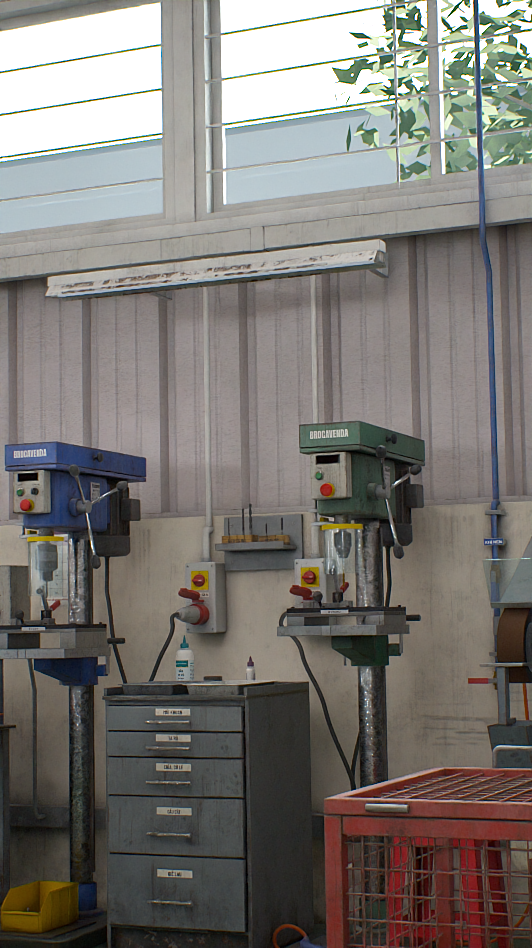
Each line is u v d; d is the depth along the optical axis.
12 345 6.588
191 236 6.047
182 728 5.153
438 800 2.607
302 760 5.462
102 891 6.047
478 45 5.628
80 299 5.852
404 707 5.643
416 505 5.464
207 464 5.984
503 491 5.731
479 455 5.779
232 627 5.920
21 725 6.235
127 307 6.377
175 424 6.284
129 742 5.222
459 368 5.828
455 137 5.790
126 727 5.231
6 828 5.649
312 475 5.080
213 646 5.944
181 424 6.247
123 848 5.203
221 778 5.088
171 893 5.125
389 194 5.869
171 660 6.006
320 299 6.059
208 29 6.252
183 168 6.195
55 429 6.464
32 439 6.502
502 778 3.093
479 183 5.588
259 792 5.131
